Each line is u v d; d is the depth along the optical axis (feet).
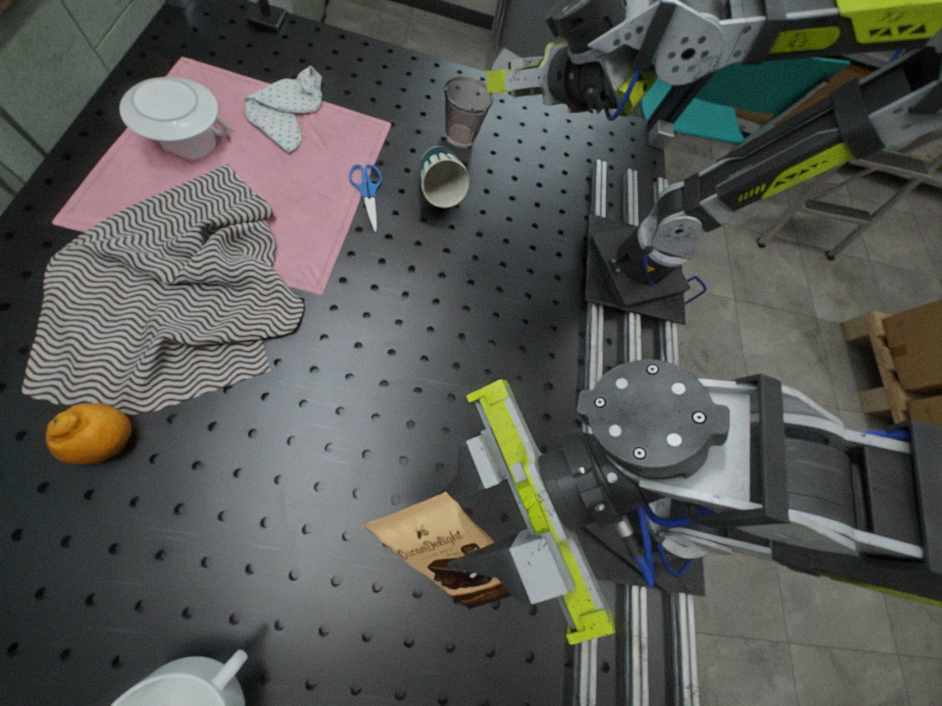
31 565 1.381
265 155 2.166
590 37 1.198
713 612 4.287
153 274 1.760
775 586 4.514
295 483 1.624
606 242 2.222
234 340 1.737
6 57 2.044
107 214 1.881
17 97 2.131
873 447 0.714
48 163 1.921
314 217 2.084
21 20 2.080
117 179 1.955
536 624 1.603
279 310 1.841
